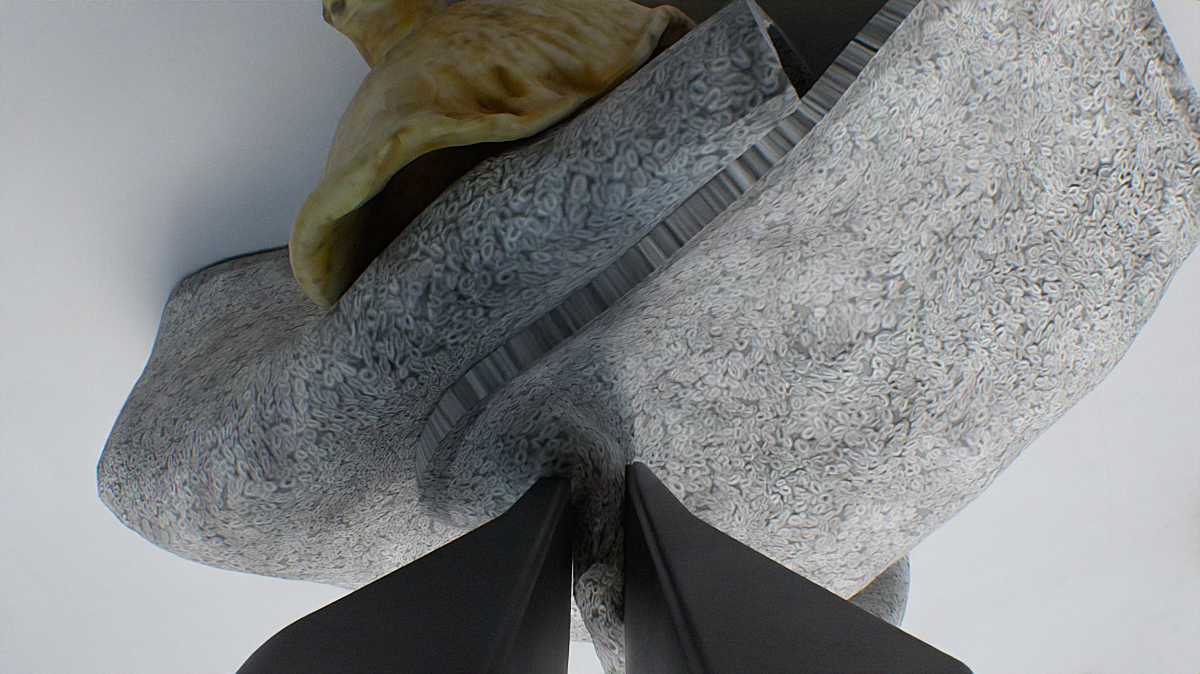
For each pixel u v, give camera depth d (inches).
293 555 4.97
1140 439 7.36
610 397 5.01
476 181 3.67
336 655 2.50
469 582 3.17
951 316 4.76
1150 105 4.28
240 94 5.45
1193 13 4.51
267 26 5.10
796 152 3.83
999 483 7.86
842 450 5.14
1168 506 8.11
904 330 4.82
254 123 5.60
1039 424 5.14
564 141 3.50
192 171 5.89
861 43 3.77
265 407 4.08
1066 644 10.31
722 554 3.50
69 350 7.28
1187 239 4.49
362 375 3.87
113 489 4.79
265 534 4.57
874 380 4.95
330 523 4.84
